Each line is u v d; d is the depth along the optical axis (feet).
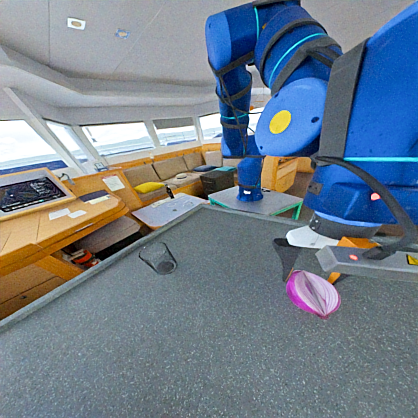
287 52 0.788
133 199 6.039
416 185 0.369
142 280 1.100
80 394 0.625
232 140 1.980
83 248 3.642
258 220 1.585
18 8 2.250
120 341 0.775
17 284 2.569
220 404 0.553
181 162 9.357
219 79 1.224
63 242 2.850
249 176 2.449
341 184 0.424
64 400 0.616
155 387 0.614
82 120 6.182
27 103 3.857
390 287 0.827
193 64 4.974
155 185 7.265
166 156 8.823
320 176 0.518
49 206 4.234
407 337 0.642
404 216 0.319
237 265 1.103
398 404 0.502
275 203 2.572
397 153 0.355
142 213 5.512
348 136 0.417
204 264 1.154
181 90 6.874
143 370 0.664
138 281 1.097
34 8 2.290
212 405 0.553
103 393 0.619
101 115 6.516
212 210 1.932
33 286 2.735
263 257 1.136
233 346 0.695
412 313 0.712
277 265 1.055
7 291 2.516
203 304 0.885
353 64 0.391
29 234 2.893
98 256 4.026
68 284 1.112
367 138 0.382
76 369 0.699
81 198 4.487
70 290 1.110
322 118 0.477
